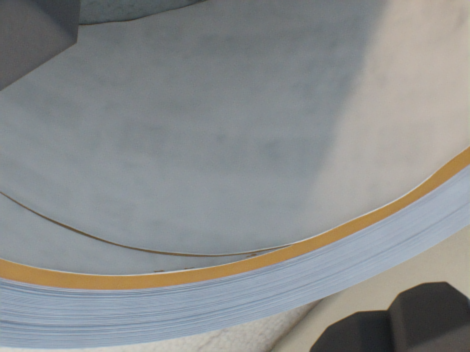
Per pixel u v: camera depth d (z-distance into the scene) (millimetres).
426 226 155
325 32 163
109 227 145
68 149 151
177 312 151
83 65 164
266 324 251
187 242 147
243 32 169
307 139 156
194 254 146
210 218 150
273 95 161
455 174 147
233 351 256
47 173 146
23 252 134
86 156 152
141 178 152
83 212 145
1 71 68
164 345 245
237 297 153
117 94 162
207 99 163
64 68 162
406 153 149
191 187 153
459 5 150
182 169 155
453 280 219
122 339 152
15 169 143
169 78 165
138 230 146
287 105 160
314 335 245
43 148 149
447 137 146
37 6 64
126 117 159
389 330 112
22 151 146
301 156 155
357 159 152
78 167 150
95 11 170
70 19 67
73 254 139
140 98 162
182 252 146
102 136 156
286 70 163
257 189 153
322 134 155
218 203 151
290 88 161
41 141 150
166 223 148
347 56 160
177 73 166
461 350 105
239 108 161
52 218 141
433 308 108
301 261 151
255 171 155
